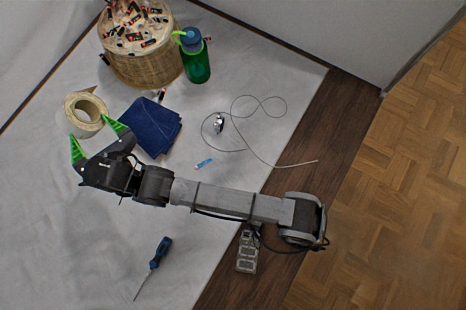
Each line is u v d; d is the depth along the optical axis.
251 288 0.911
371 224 1.808
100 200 0.983
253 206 0.549
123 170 0.546
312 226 0.556
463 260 1.750
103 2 1.182
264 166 1.017
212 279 0.918
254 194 0.553
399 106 2.027
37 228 0.957
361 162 1.916
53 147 1.033
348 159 1.025
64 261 0.929
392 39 0.893
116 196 0.987
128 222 0.963
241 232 0.930
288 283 0.915
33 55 1.027
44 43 1.041
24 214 0.969
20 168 1.012
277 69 1.120
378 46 0.943
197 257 0.934
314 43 1.081
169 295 0.903
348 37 0.975
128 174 0.558
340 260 1.750
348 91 1.097
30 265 0.925
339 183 1.002
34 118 1.063
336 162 1.022
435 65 2.117
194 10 1.195
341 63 1.097
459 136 1.967
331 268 1.738
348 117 1.069
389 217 1.820
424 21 0.793
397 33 0.867
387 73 1.021
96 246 0.942
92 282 0.912
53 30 1.047
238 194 0.557
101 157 0.544
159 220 0.966
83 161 0.650
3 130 1.052
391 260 1.750
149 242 0.946
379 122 1.993
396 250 1.766
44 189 0.992
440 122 1.995
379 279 1.721
